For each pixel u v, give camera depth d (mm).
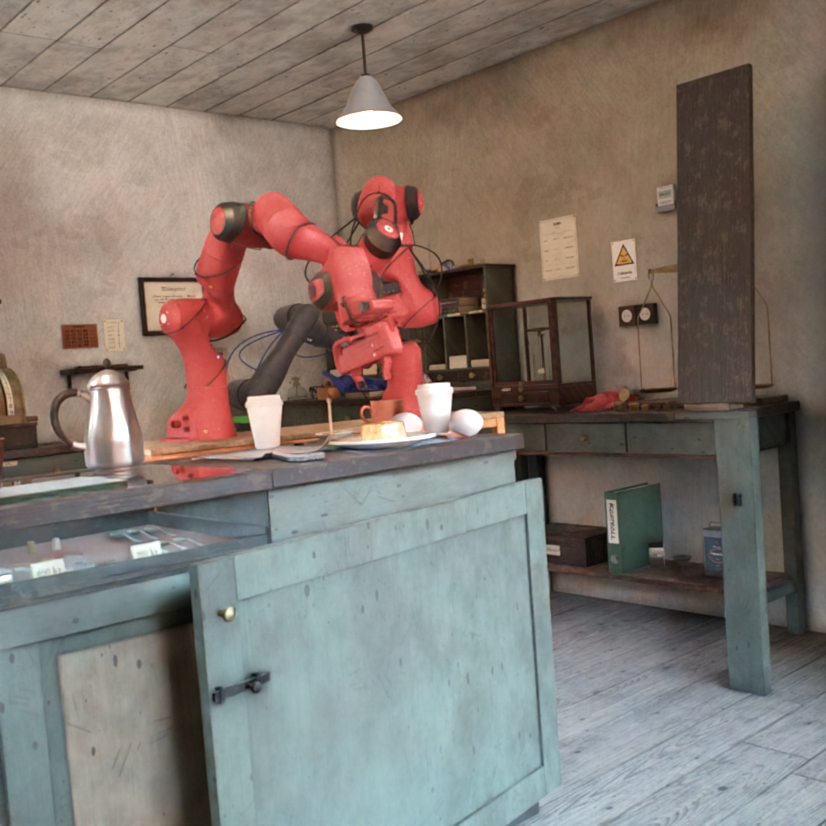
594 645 3593
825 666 3158
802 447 3526
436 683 1889
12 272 4270
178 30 3747
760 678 2937
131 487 1656
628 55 3940
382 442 2029
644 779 2424
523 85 4369
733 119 2968
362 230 5310
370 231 2508
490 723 2027
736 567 2968
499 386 4238
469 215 4692
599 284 4148
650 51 3861
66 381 4424
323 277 2194
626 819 2223
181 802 1676
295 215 2356
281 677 1573
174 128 4800
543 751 2171
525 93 4364
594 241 4149
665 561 3904
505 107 4461
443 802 1895
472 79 4601
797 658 3260
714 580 3522
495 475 2212
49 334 4375
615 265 4075
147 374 4687
